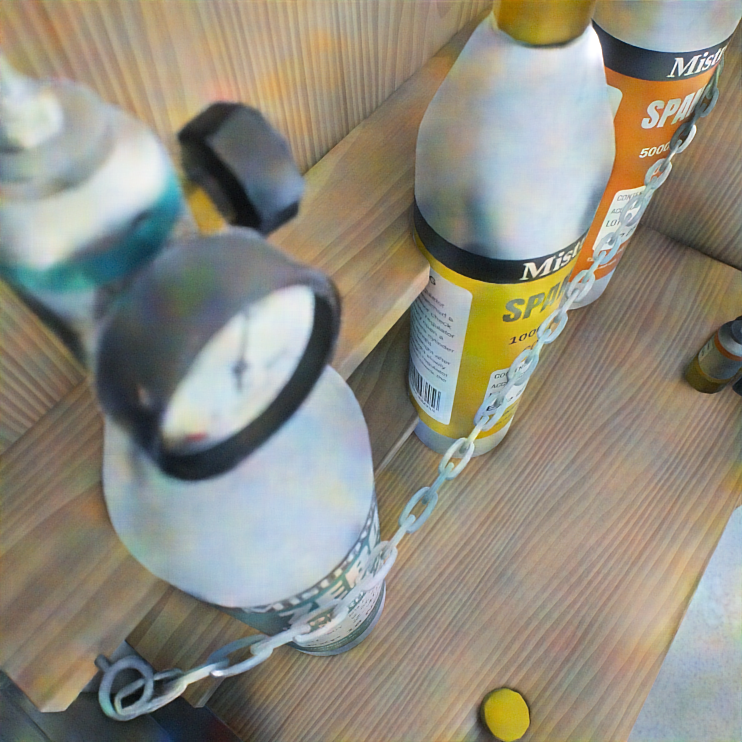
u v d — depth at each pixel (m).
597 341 0.558
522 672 0.427
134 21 0.205
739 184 0.589
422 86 0.365
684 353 0.550
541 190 0.243
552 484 0.493
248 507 0.161
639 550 0.466
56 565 0.232
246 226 0.127
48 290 0.095
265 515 0.165
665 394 0.530
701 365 0.512
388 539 0.475
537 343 0.325
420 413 0.463
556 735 0.408
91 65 0.200
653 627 0.439
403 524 0.268
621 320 0.569
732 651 0.933
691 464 0.499
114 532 0.238
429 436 0.483
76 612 0.224
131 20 0.204
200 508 0.157
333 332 0.114
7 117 0.082
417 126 0.348
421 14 0.346
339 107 0.327
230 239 0.096
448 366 0.373
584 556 0.465
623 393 0.532
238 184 0.116
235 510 0.160
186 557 0.170
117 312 0.088
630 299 0.580
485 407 0.308
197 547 0.167
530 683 0.424
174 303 0.086
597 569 0.460
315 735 0.412
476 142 0.239
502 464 0.502
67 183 0.086
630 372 0.542
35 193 0.085
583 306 0.577
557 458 0.504
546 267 0.284
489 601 0.451
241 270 0.090
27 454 0.255
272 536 0.170
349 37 0.303
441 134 0.251
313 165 0.335
